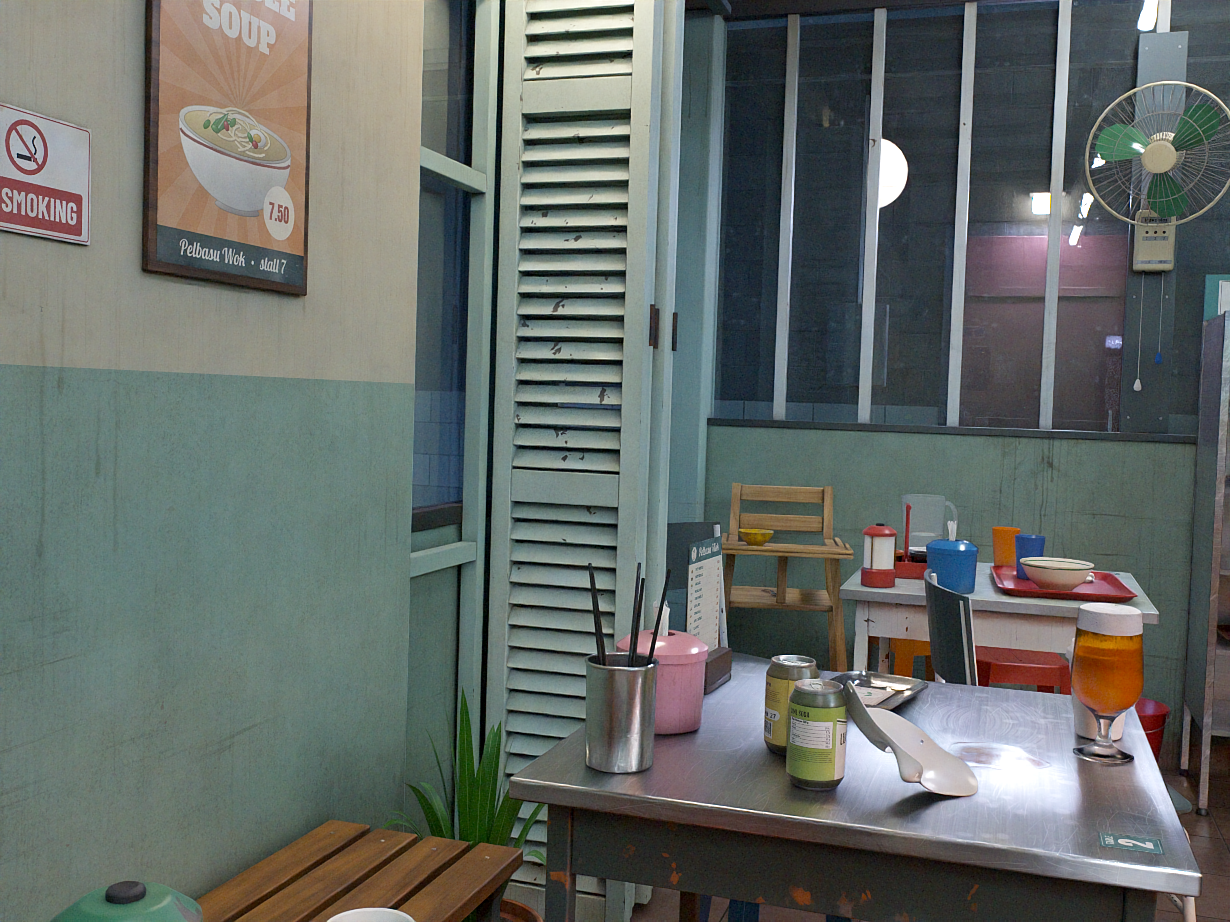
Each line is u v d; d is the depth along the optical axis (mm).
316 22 1921
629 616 2586
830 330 6641
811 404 6806
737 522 4228
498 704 2688
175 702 1667
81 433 1477
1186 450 3977
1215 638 3556
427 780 2567
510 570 2684
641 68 2540
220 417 1733
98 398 1501
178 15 1592
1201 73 6139
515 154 2634
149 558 1603
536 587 2682
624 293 2580
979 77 6473
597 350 2610
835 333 6633
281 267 1839
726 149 6912
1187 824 3498
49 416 1426
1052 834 1236
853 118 6685
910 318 6623
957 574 2822
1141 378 4012
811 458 4361
